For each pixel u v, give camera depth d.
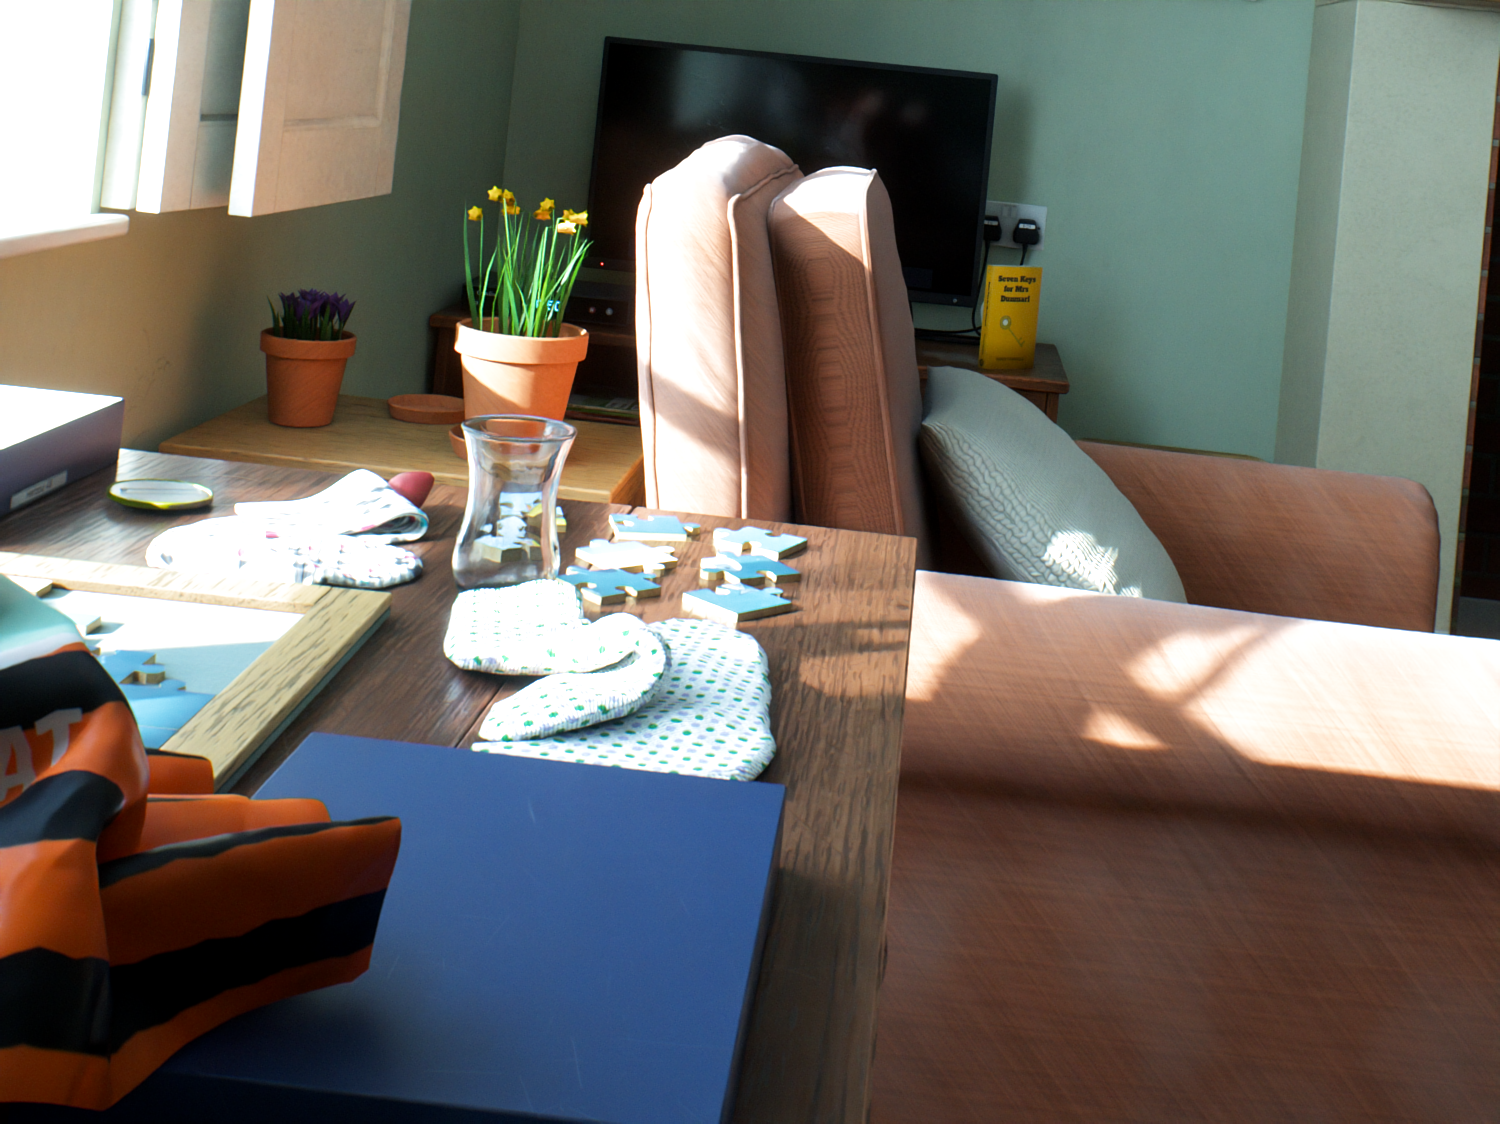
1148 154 3.677
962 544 2.081
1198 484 2.093
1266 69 3.671
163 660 0.794
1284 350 3.638
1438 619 3.226
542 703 0.752
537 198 3.738
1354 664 1.451
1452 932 1.450
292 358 2.183
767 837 0.618
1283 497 2.084
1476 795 1.410
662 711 0.770
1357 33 3.269
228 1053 0.460
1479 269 3.244
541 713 0.743
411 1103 0.448
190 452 2.056
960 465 1.688
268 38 2.018
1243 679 1.438
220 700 0.738
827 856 0.675
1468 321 3.241
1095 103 3.686
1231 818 1.441
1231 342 3.656
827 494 1.612
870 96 3.512
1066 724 1.428
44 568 0.884
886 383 1.623
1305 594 2.057
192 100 2.007
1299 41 3.669
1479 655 1.469
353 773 0.637
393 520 1.049
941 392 1.890
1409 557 2.056
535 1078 0.462
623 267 3.526
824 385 1.611
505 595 0.908
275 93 2.045
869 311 1.621
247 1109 0.449
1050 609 1.482
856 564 1.072
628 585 0.972
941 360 3.316
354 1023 0.479
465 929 0.535
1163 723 1.425
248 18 2.121
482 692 0.807
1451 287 3.245
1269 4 3.675
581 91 3.741
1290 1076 1.453
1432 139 3.256
